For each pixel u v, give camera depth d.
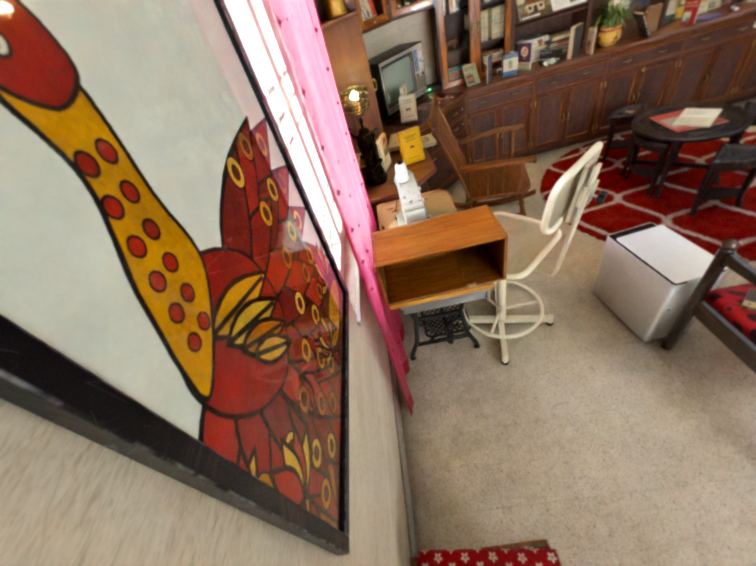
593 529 1.281
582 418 1.571
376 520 0.888
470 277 1.319
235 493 0.314
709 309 1.404
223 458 0.308
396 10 2.767
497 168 2.677
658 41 2.827
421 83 3.047
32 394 0.176
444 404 1.788
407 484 1.483
